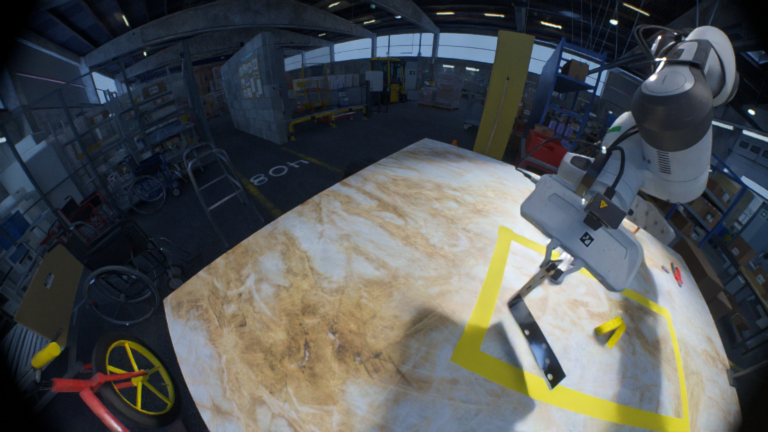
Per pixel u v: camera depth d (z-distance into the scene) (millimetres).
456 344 235
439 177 631
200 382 138
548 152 1142
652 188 117
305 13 10826
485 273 336
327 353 220
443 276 332
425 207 495
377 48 19108
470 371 202
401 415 160
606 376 135
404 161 720
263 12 8318
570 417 110
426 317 271
